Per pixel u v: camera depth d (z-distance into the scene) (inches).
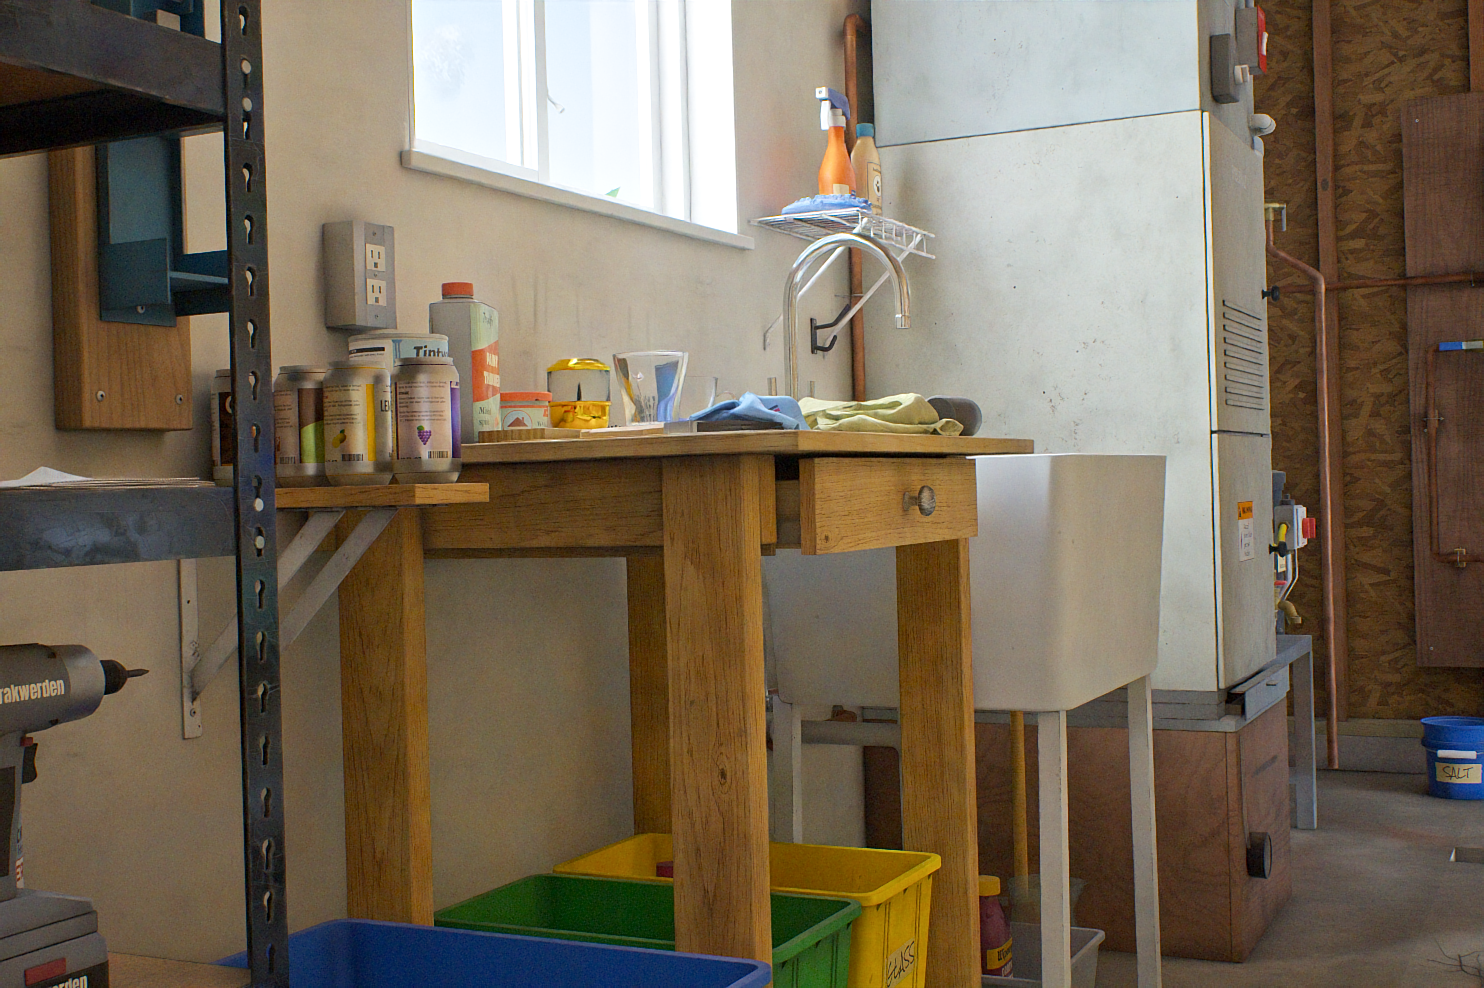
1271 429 201.56
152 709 68.15
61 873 63.98
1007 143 126.34
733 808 66.68
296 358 76.14
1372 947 122.92
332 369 67.27
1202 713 120.78
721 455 66.72
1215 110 124.95
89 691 48.41
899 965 83.01
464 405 78.23
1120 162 122.75
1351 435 197.71
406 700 73.41
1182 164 120.86
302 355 76.50
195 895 69.96
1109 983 116.01
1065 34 124.39
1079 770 124.65
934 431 76.98
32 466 63.26
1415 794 179.88
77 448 65.13
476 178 87.42
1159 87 121.52
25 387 63.06
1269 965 119.17
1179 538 121.31
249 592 50.25
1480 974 115.64
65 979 46.90
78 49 45.26
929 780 89.18
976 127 127.39
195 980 50.62
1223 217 123.76
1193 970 118.48
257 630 50.51
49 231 64.21
